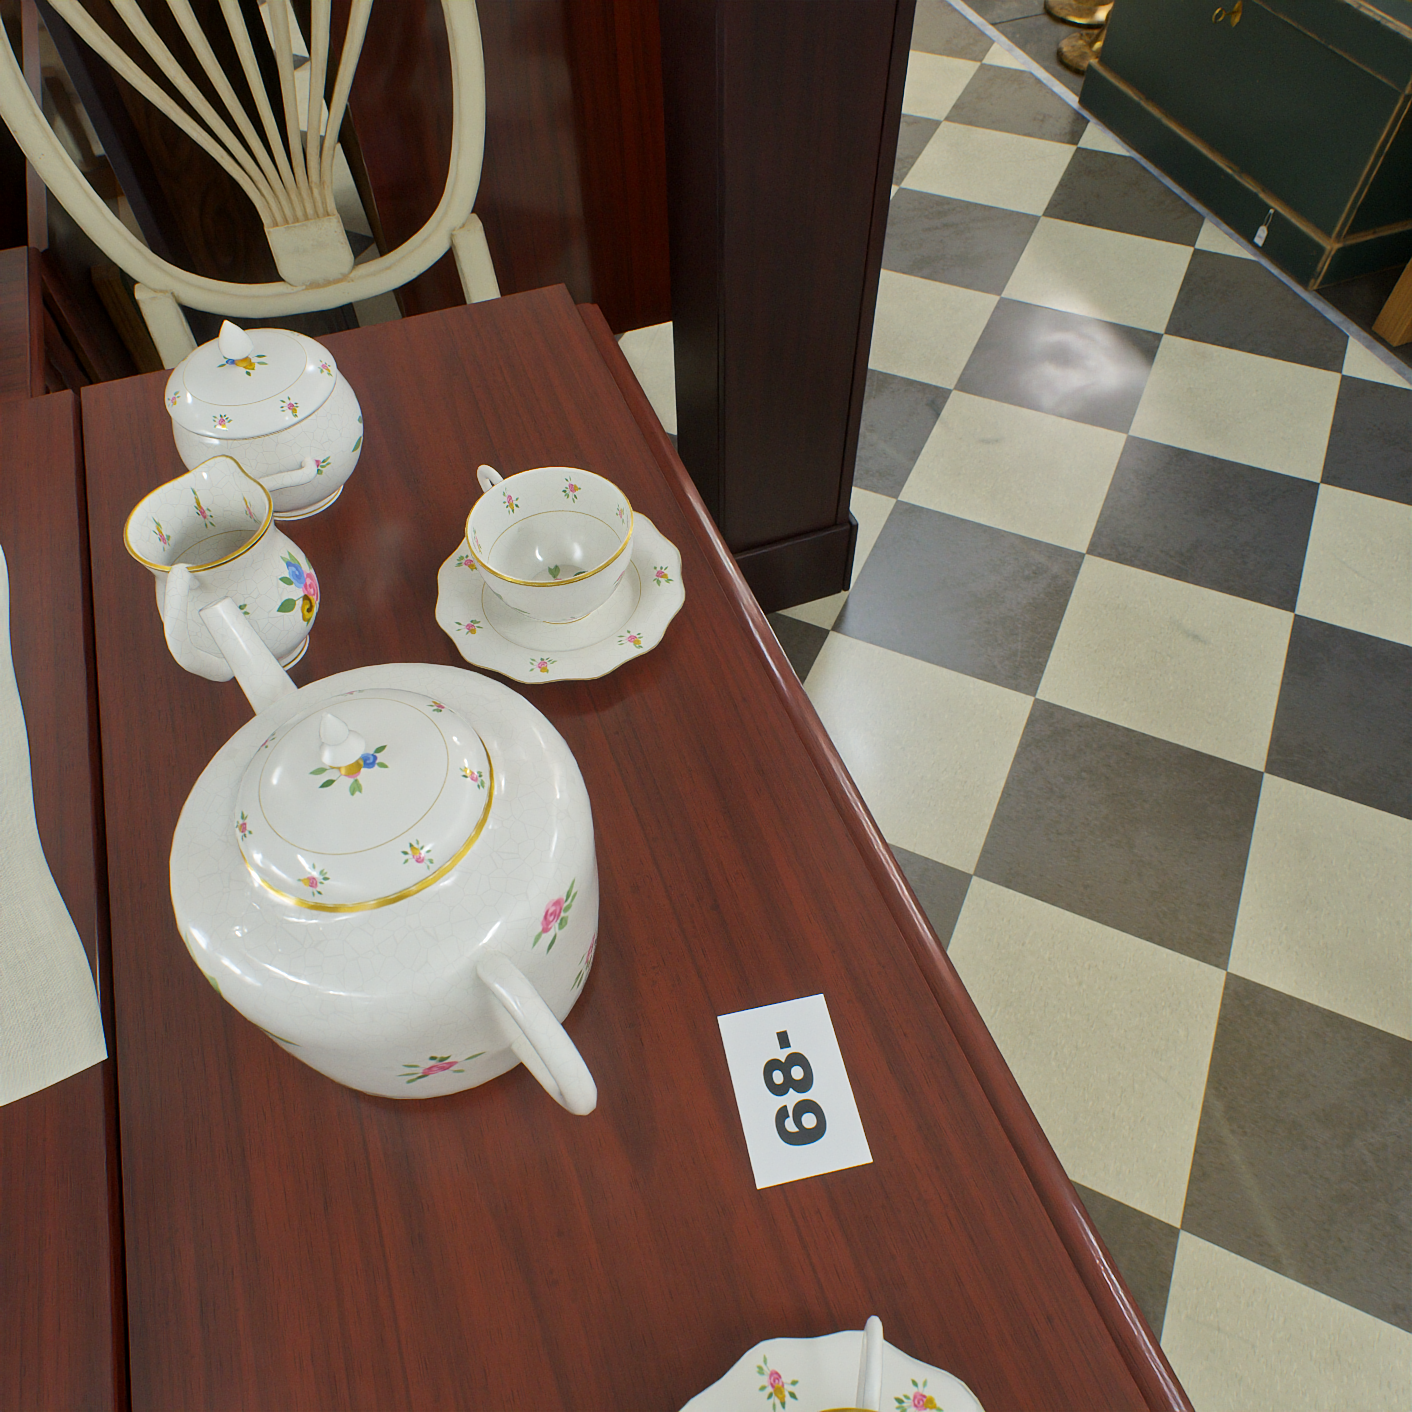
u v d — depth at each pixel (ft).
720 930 1.704
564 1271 1.426
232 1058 1.600
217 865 1.303
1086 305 6.745
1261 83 6.714
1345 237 6.582
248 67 3.325
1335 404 6.146
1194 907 4.352
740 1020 1.616
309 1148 1.523
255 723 1.439
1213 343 6.495
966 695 4.992
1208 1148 3.815
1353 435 5.990
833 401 4.423
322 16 3.313
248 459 2.046
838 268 3.935
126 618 2.110
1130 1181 3.755
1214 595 5.325
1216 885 4.408
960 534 5.602
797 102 3.408
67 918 1.734
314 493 2.156
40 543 2.235
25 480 2.348
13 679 2.023
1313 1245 3.634
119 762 1.912
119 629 2.094
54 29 3.334
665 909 1.727
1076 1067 3.986
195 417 2.015
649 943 1.694
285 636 1.902
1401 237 6.691
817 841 1.795
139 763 1.910
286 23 3.295
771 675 2.091
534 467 2.349
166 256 3.923
